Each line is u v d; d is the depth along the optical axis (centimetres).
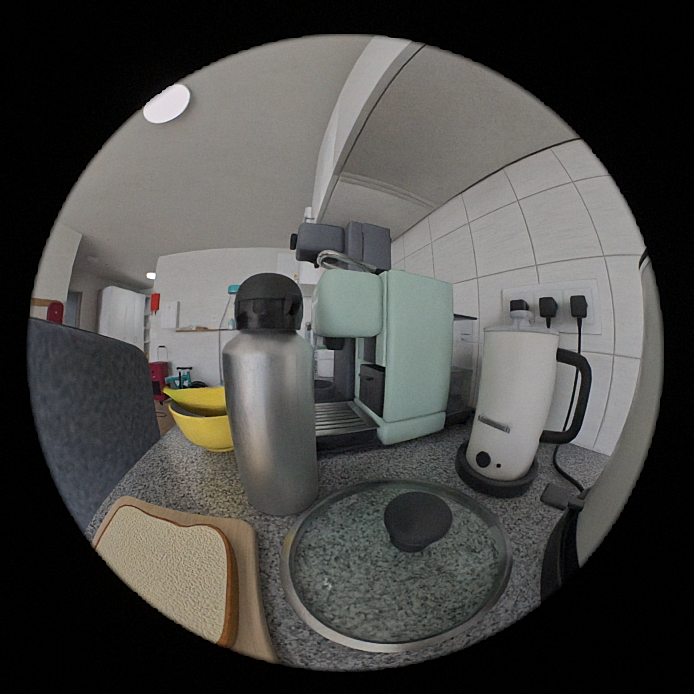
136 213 78.9
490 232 28.7
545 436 10.1
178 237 161.5
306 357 13.0
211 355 238.8
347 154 26.2
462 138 15.5
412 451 23.0
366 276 22.0
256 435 11.1
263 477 11.4
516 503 9.6
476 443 15.3
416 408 24.5
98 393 10.9
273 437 11.4
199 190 97.9
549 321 18.5
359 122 17.2
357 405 33.3
